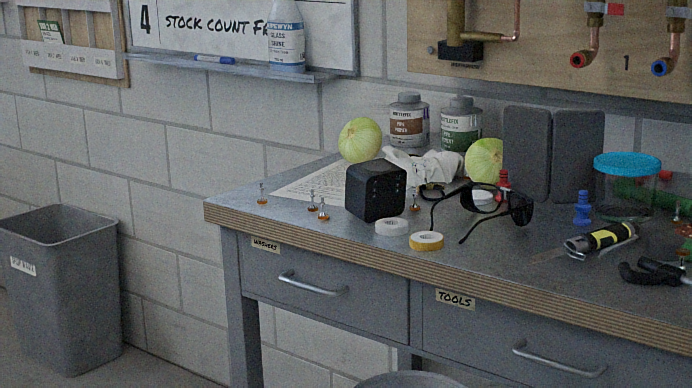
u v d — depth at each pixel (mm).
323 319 1544
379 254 1384
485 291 1275
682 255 1224
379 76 2089
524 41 1679
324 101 2216
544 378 1280
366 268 1445
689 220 1444
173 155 2642
